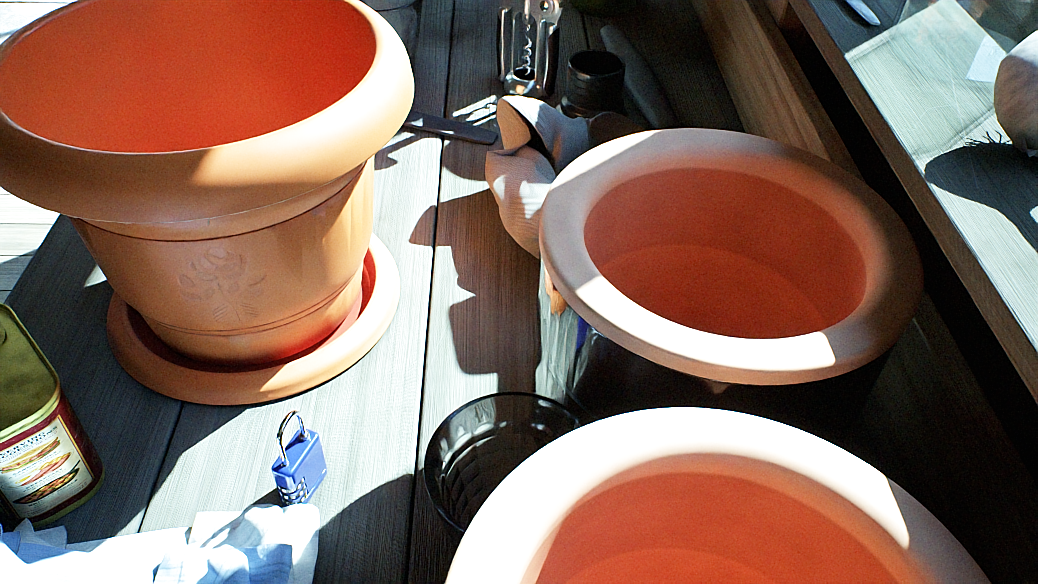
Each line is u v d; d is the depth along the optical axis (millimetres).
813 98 632
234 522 445
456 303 582
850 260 413
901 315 351
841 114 755
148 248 429
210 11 534
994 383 524
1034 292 290
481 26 904
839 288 425
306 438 445
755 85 730
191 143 577
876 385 499
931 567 266
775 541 318
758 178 447
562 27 908
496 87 807
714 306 517
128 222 382
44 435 411
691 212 473
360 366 536
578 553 320
